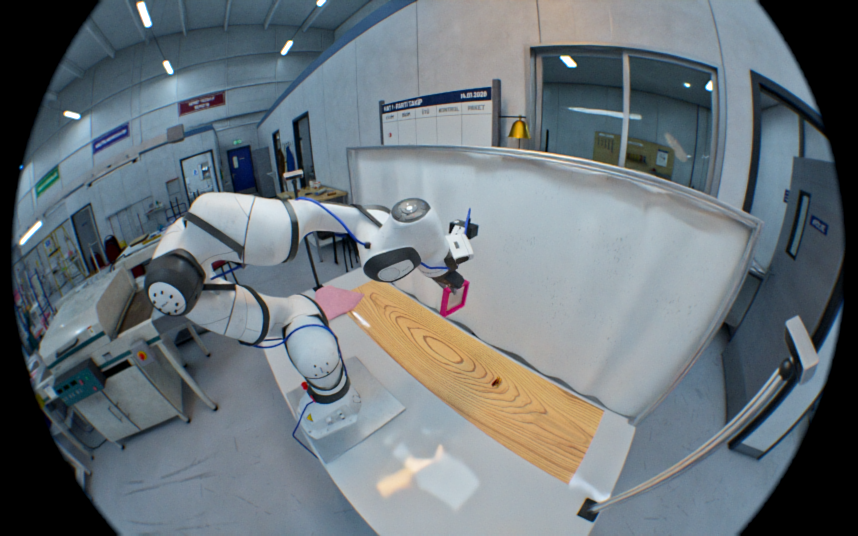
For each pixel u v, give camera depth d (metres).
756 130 0.271
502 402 0.691
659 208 0.383
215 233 0.260
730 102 0.342
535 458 0.503
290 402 0.661
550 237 0.628
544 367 0.765
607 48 0.713
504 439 0.574
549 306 0.699
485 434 0.599
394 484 0.468
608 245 0.505
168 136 0.999
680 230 0.356
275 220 0.322
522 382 0.752
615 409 0.571
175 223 0.279
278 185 6.700
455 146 0.699
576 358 0.673
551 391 0.701
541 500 0.387
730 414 0.609
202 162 6.710
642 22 0.484
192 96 5.239
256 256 0.315
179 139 1.090
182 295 0.235
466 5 1.066
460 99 1.325
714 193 0.579
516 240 0.697
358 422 0.627
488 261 0.808
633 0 0.436
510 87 1.178
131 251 1.913
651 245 0.420
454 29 1.220
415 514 0.391
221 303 0.347
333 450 0.534
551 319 0.704
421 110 1.578
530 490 0.421
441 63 1.420
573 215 0.559
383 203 1.162
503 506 0.393
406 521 0.372
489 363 0.841
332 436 0.575
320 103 2.930
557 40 0.854
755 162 0.336
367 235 0.470
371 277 0.465
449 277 0.583
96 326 0.440
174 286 0.222
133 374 0.640
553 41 0.871
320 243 3.193
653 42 0.508
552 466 0.469
